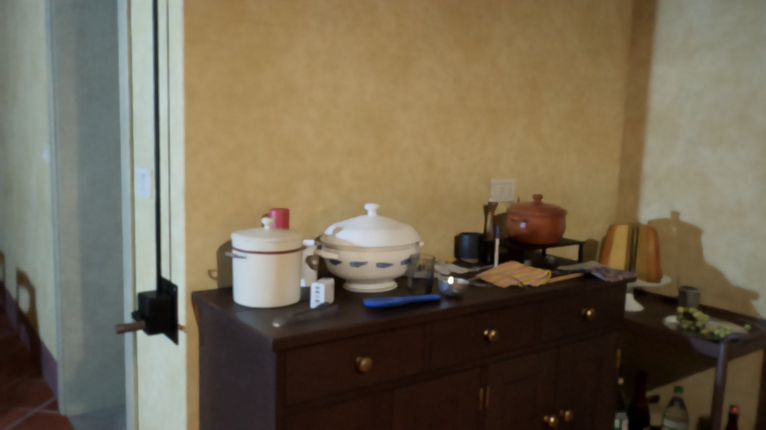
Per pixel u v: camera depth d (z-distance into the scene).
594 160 2.589
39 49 3.009
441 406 1.688
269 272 1.544
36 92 3.127
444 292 1.696
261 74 1.728
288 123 1.793
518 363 1.830
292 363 1.401
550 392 1.931
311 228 1.879
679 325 2.187
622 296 2.080
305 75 1.803
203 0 1.614
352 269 1.677
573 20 2.409
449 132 2.133
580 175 2.551
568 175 2.509
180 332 1.712
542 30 2.321
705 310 2.379
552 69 2.378
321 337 1.411
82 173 2.871
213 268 1.722
